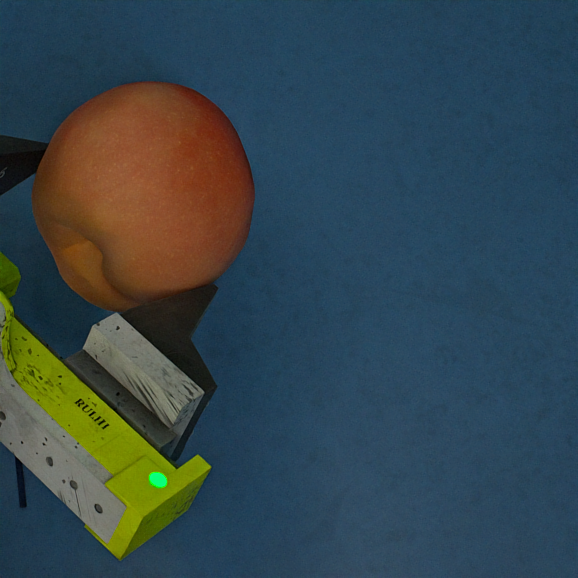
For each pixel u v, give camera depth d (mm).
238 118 692
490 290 656
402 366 644
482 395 638
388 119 690
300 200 675
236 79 700
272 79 700
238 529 619
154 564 614
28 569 614
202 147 452
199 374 417
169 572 613
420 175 679
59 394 399
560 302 653
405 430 633
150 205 440
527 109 690
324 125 690
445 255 663
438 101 693
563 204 671
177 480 392
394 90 696
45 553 617
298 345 649
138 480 386
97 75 703
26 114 696
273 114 692
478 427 633
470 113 690
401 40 706
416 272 661
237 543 617
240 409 639
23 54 709
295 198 676
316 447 631
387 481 625
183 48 707
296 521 620
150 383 404
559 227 667
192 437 634
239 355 648
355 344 648
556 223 668
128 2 718
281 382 643
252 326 653
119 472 387
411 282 659
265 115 692
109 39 711
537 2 713
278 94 696
